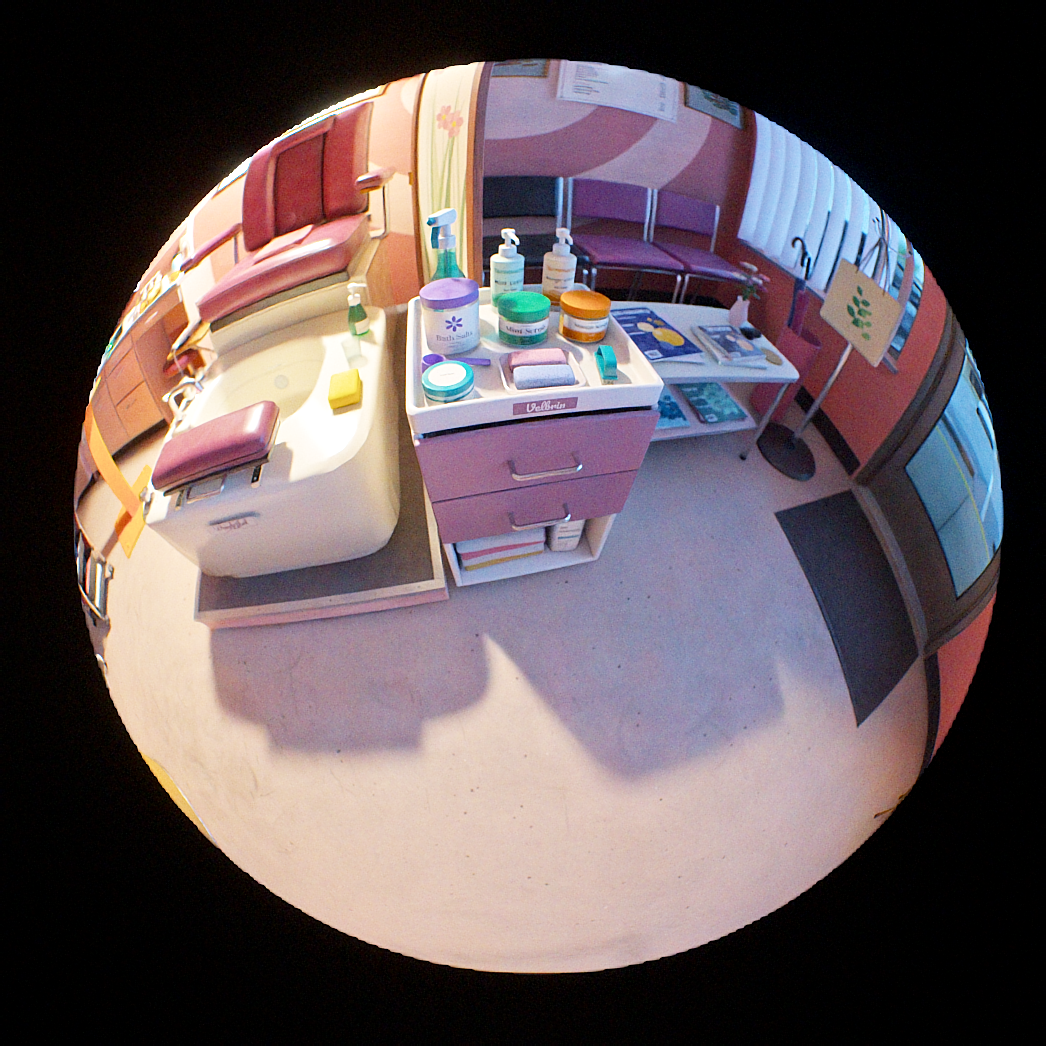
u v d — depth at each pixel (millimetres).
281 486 591
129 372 856
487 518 702
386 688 868
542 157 1143
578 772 785
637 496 1234
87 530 898
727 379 921
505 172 1194
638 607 1031
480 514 685
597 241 1405
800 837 585
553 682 912
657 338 951
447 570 1060
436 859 618
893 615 1005
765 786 728
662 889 564
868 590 1065
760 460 1374
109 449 1069
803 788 699
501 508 685
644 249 1401
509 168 1177
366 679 874
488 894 564
